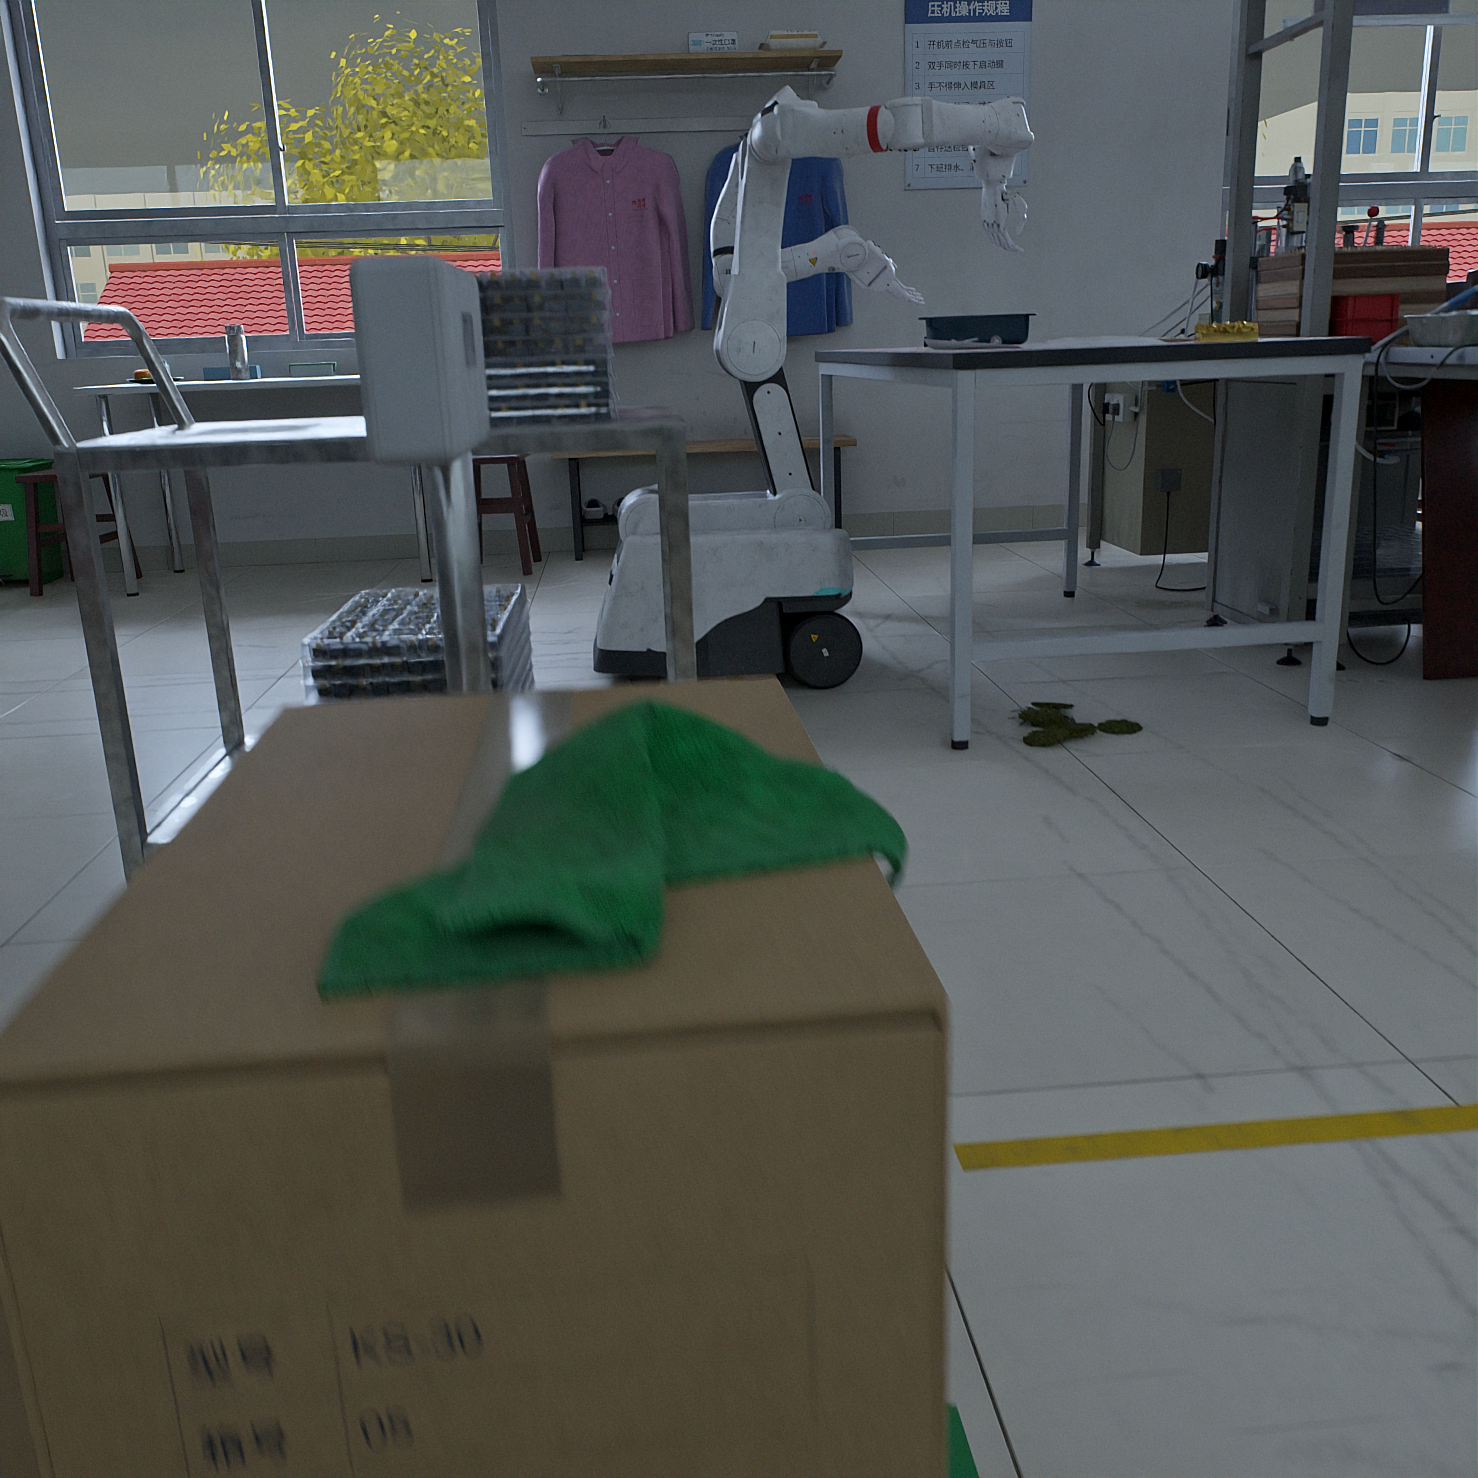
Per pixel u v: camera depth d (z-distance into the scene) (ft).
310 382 15.636
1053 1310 3.857
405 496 18.306
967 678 8.949
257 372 17.160
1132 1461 3.333
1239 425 11.601
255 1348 1.385
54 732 10.351
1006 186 17.840
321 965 1.481
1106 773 8.501
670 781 1.895
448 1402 1.426
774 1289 1.428
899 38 17.270
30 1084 1.298
